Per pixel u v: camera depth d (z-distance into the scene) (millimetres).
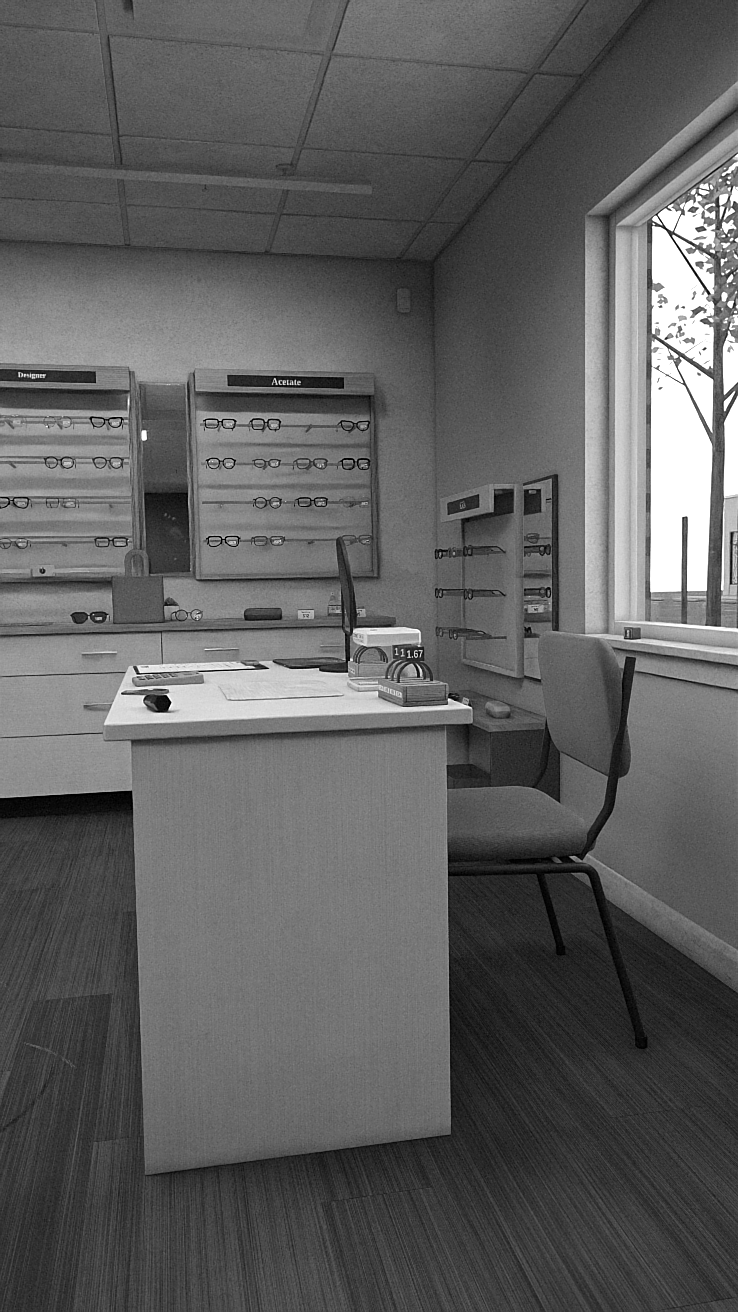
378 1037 1679
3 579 4295
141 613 4107
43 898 3050
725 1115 1766
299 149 3400
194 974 1609
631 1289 1343
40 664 4020
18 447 4281
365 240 4303
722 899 2350
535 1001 2249
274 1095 1650
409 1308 1314
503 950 2558
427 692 1675
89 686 4064
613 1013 2181
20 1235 1476
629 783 2805
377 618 4263
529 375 3460
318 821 1632
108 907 2954
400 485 4650
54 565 4345
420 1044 1695
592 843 2013
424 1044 1696
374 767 1645
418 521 4679
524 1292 1340
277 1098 1651
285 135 3280
